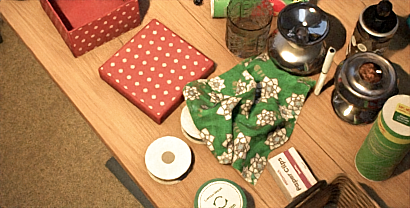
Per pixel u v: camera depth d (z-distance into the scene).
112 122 1.076
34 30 1.161
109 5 1.188
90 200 1.791
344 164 1.052
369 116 1.085
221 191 0.967
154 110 1.058
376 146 0.949
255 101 1.075
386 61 1.037
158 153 1.025
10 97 1.941
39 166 1.836
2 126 1.893
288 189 0.994
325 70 1.039
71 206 1.781
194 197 1.016
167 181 1.023
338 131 1.081
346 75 1.023
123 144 1.057
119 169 1.830
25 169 1.830
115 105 1.092
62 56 1.136
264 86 1.104
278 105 1.086
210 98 1.074
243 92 1.078
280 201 1.018
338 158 1.057
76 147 1.868
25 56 2.013
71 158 1.851
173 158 1.022
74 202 1.787
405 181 1.041
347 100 1.020
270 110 1.060
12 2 1.189
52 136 1.882
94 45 1.136
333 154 1.060
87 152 1.861
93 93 1.102
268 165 1.027
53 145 1.869
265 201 1.017
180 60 1.106
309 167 1.048
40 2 1.167
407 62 1.153
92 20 1.077
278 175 1.005
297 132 1.078
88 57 1.137
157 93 1.073
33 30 1.161
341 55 1.156
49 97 1.945
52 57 1.134
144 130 1.071
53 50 1.141
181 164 1.017
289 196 0.999
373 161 0.984
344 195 0.973
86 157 1.854
